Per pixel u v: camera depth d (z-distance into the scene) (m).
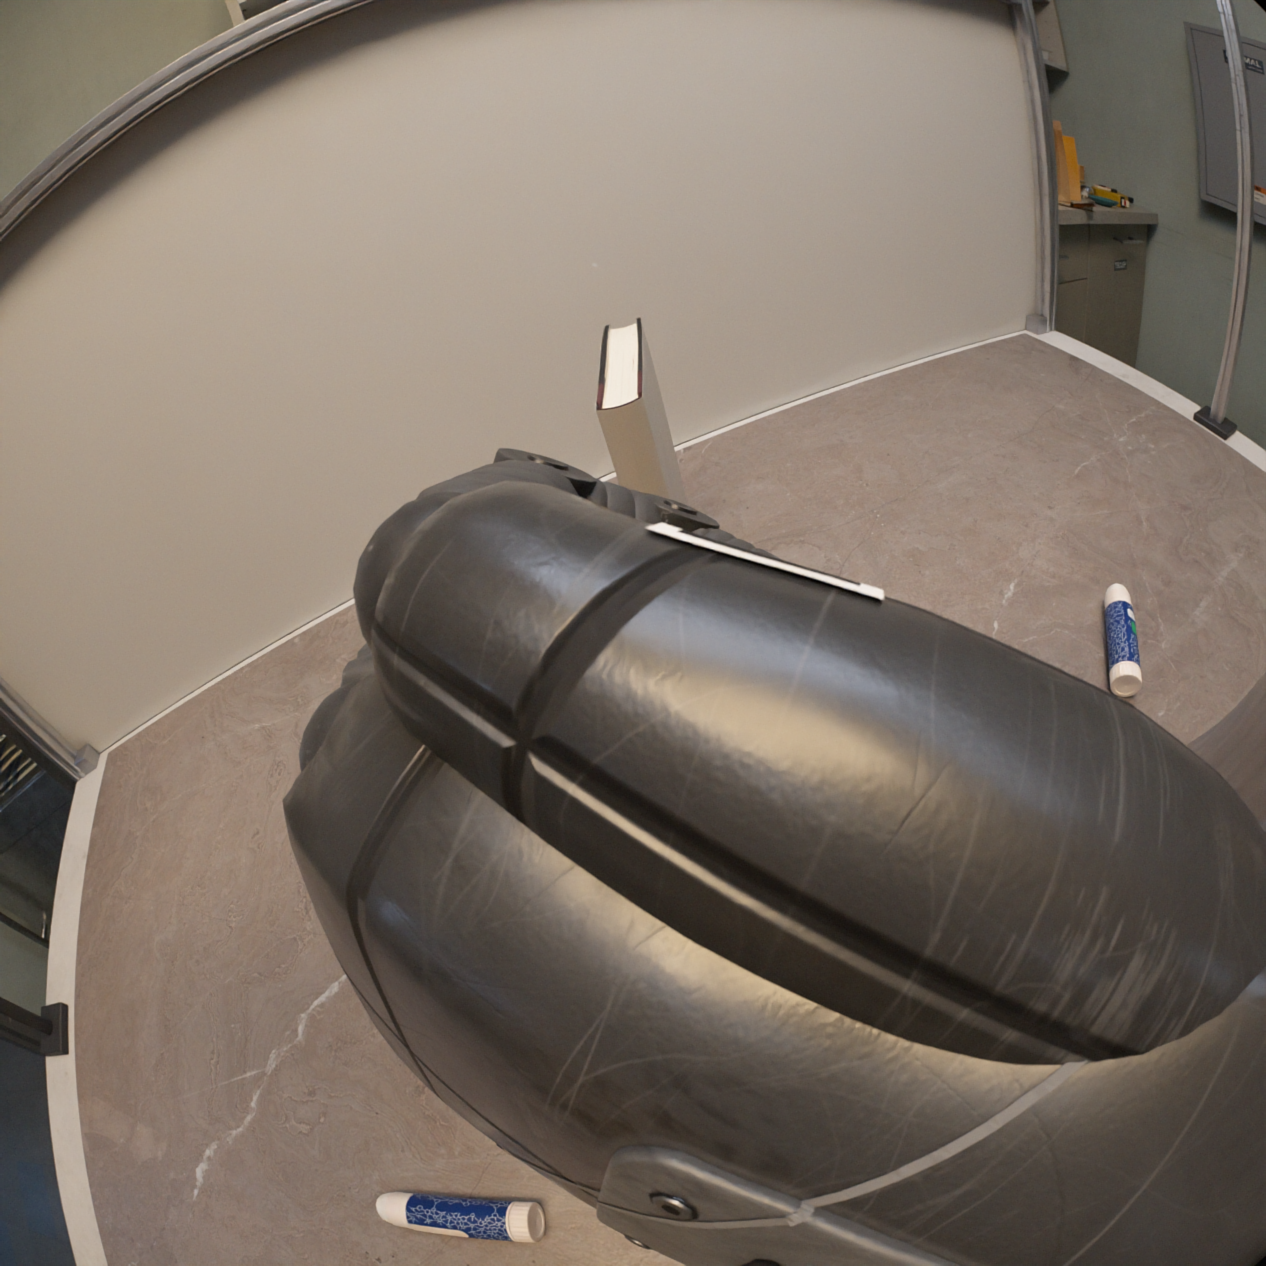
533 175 0.417
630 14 0.320
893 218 0.546
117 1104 0.255
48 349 0.308
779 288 0.574
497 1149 0.240
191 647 0.575
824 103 0.427
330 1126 0.255
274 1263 0.174
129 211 0.277
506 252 0.461
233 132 0.280
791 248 0.544
